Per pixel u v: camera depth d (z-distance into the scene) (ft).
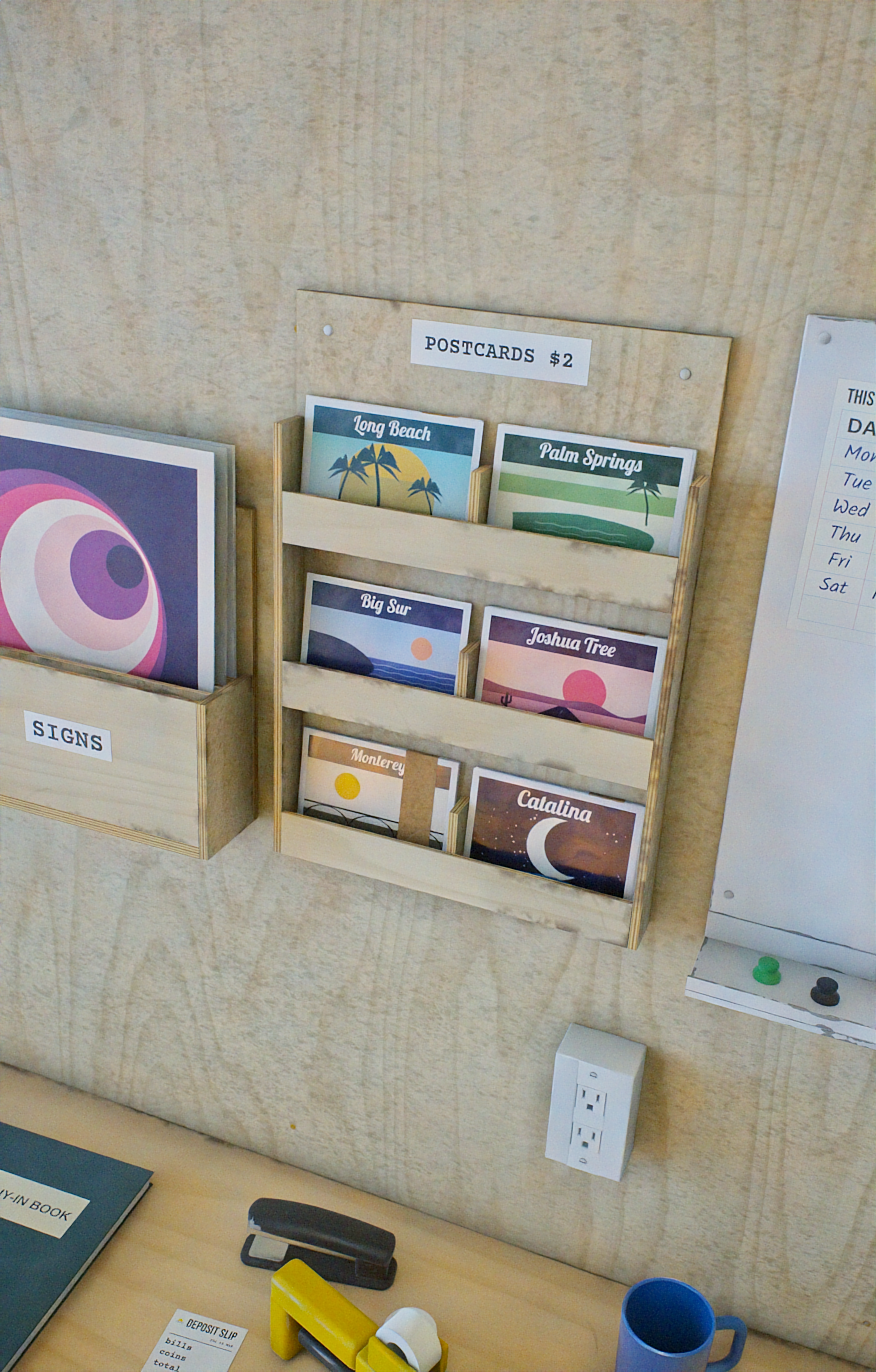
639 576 2.917
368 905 3.754
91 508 3.440
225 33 2.983
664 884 3.354
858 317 2.694
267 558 3.455
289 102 2.985
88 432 3.366
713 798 3.212
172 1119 4.404
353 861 3.525
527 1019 3.682
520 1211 3.953
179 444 3.348
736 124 2.650
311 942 3.887
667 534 2.934
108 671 3.531
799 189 2.650
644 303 2.846
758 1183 3.581
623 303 2.863
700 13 2.600
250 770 3.683
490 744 3.226
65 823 4.094
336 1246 3.773
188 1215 4.031
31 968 4.399
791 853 3.159
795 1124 3.466
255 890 3.897
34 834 4.163
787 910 3.219
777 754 3.080
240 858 3.874
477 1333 3.698
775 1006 3.038
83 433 3.373
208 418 3.368
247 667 3.575
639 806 3.248
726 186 2.699
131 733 3.489
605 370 2.902
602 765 3.127
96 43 3.110
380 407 3.121
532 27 2.730
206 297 3.244
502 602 3.206
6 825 4.196
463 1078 3.851
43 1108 4.424
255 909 3.924
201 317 3.269
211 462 3.257
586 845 3.323
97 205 3.267
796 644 2.966
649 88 2.687
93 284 3.353
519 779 3.351
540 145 2.810
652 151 2.729
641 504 2.941
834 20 2.515
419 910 3.690
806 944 3.233
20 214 3.360
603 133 2.753
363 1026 3.928
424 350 3.045
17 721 3.629
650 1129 3.655
